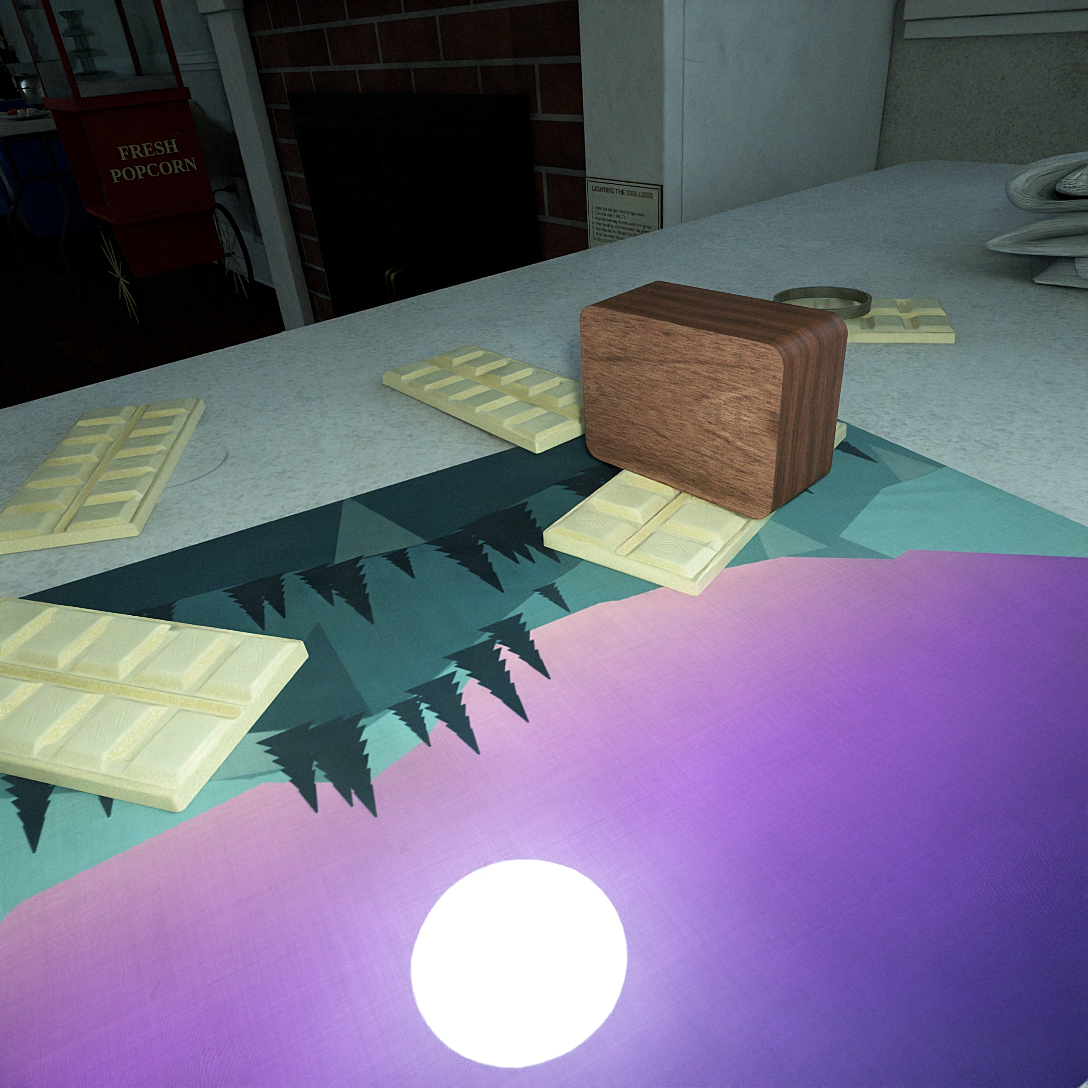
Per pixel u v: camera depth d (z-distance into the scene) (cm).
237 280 390.0
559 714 25.5
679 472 34.6
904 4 122.9
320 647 29.2
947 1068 16.4
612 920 19.6
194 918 20.5
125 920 20.6
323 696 27.0
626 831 21.7
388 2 146.6
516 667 27.5
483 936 19.5
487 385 48.1
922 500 34.6
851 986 17.9
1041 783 22.0
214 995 18.8
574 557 32.9
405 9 143.5
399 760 24.4
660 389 33.4
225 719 25.3
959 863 20.2
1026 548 31.1
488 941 19.4
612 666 27.2
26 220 541.8
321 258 211.6
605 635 28.6
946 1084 16.1
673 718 25.0
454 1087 16.7
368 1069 17.2
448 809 22.7
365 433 45.3
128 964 19.6
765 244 73.9
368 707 26.4
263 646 28.1
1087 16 105.5
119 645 28.7
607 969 18.6
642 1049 17.1
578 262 73.5
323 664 28.4
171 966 19.4
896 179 94.8
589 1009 17.9
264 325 323.8
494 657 28.1
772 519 34.2
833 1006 17.5
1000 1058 16.4
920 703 24.8
